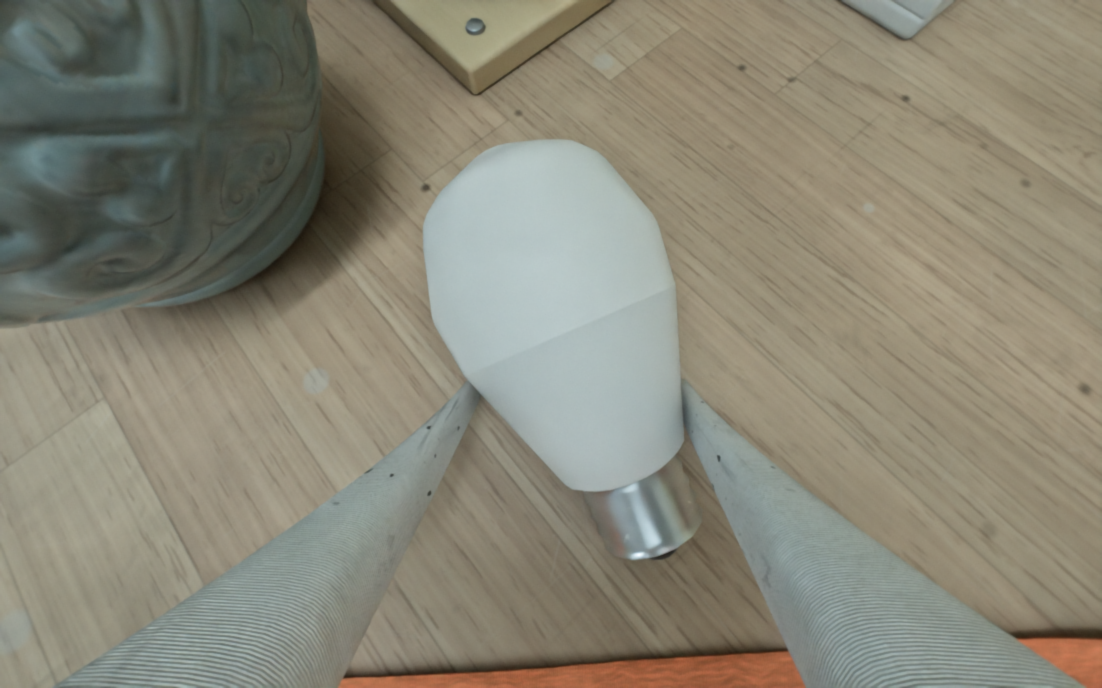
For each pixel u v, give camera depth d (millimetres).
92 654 105
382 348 127
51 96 57
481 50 146
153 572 111
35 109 56
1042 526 107
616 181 81
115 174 67
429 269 85
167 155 72
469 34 148
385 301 132
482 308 73
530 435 86
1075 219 132
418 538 111
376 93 157
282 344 128
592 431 78
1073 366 118
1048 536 106
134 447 121
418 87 157
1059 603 102
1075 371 118
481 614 105
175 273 92
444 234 78
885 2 152
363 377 124
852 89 150
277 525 113
